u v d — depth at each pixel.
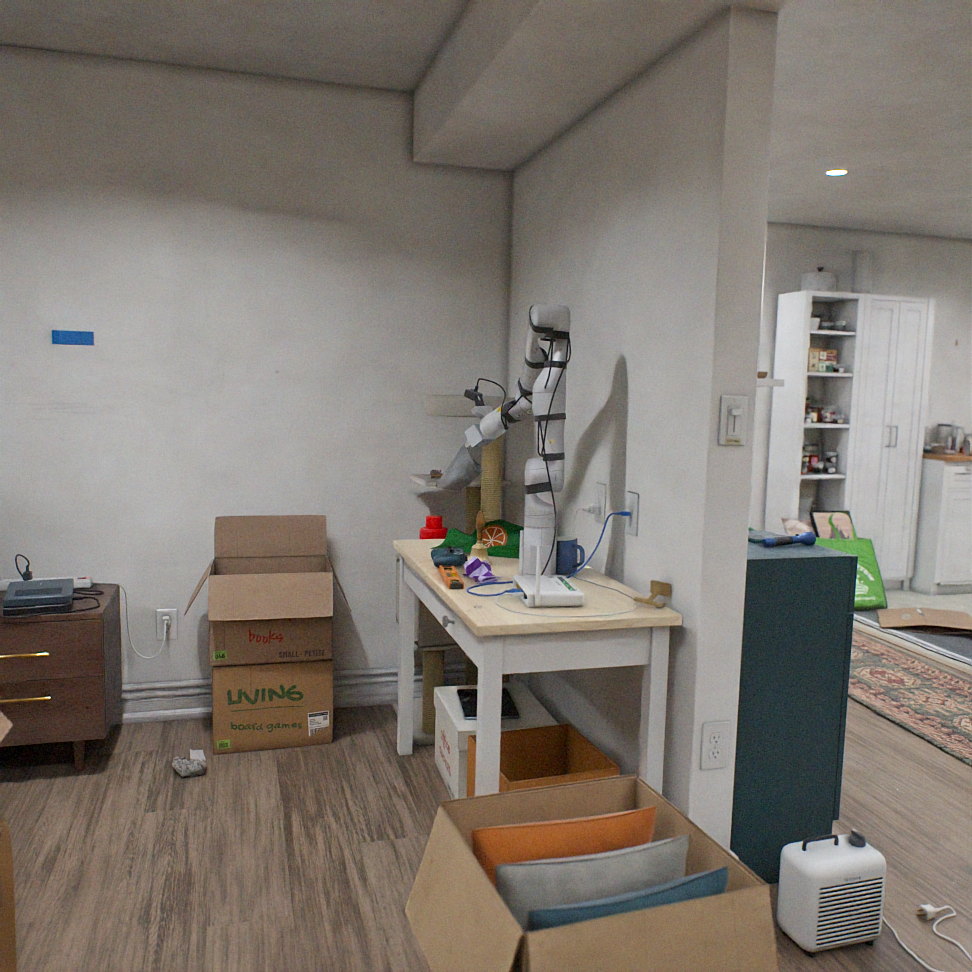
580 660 2.042
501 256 3.441
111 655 2.912
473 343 3.451
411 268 3.351
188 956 1.932
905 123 3.493
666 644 2.088
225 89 3.102
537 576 2.073
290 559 3.266
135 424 3.148
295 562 3.272
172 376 3.163
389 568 3.462
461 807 1.820
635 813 1.803
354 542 3.412
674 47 2.144
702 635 2.066
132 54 2.956
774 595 2.177
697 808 2.117
